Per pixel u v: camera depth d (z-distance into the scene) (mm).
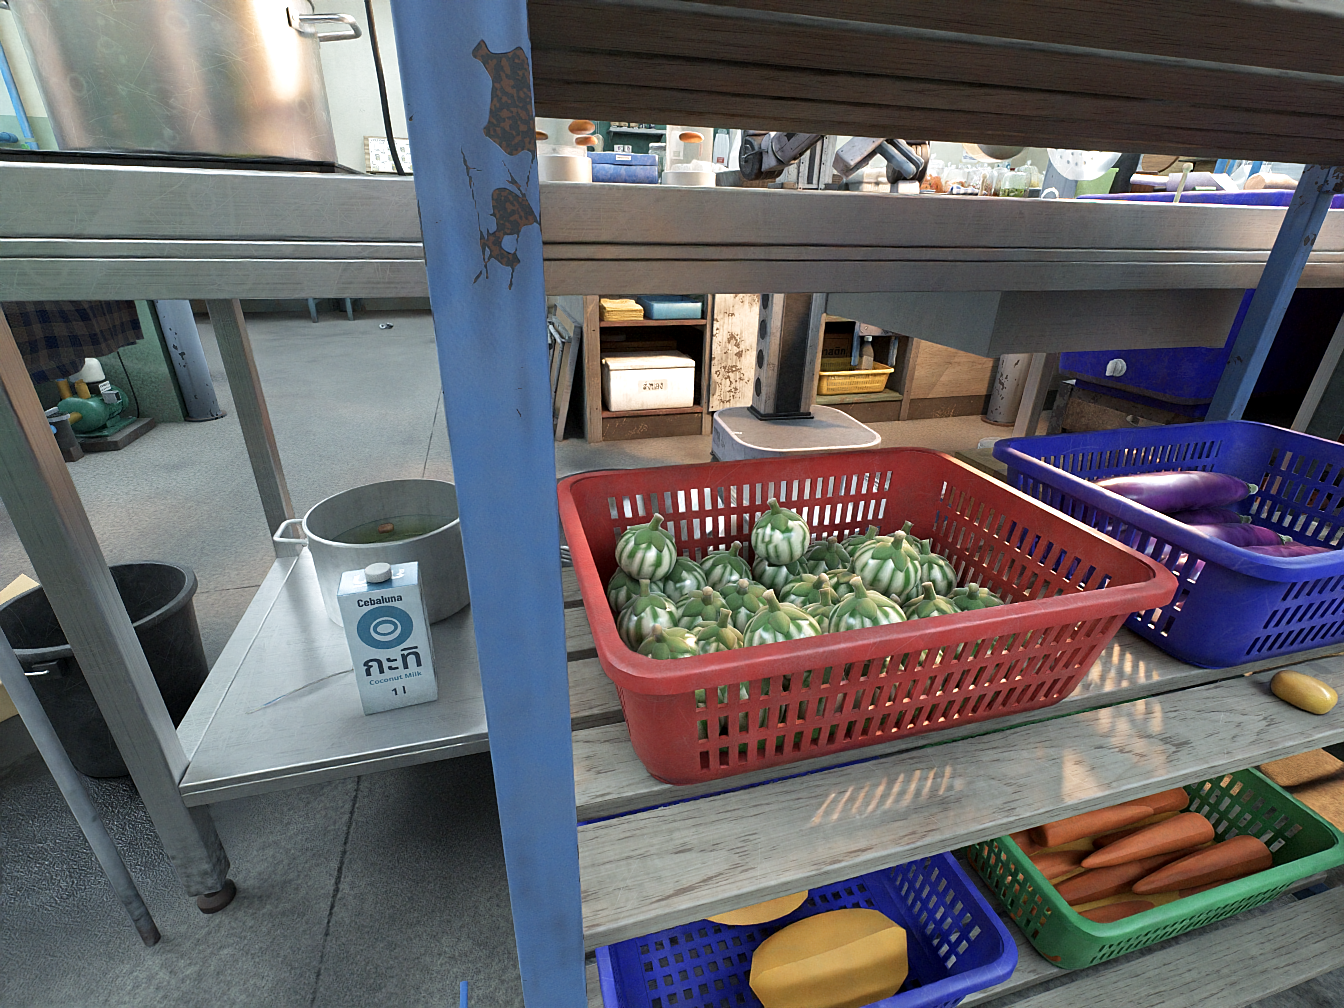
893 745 405
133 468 2149
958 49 245
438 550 962
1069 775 377
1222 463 697
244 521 1800
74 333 752
